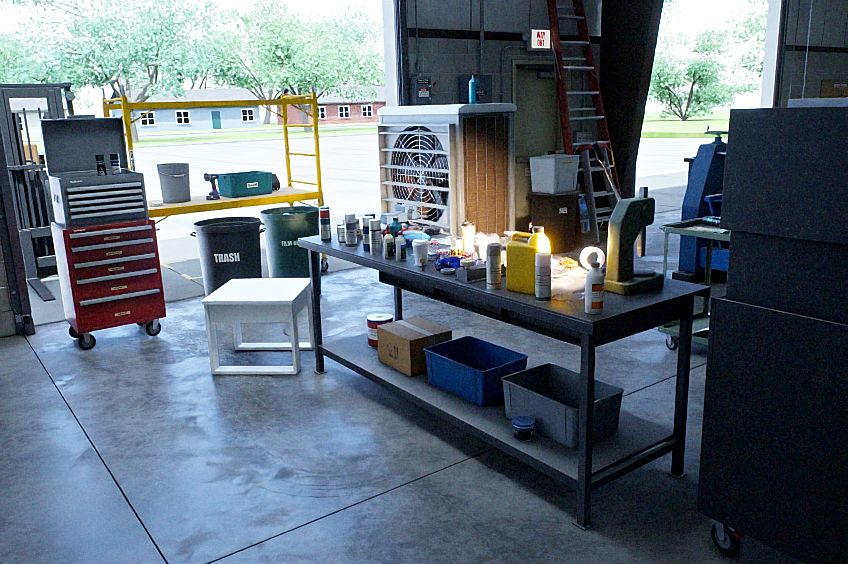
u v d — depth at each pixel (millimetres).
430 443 3650
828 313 2230
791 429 2355
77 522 3040
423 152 6290
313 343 5116
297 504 3125
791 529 2414
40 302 6688
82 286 5141
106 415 4117
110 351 5233
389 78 7539
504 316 3172
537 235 2946
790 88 11800
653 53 8715
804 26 12293
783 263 2320
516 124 8715
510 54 8264
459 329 5487
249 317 4600
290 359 4945
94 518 3066
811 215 2157
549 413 3194
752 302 2430
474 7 8049
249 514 3059
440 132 6103
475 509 3043
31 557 2808
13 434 3908
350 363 4283
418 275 3471
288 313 4573
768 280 2371
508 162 6371
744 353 2447
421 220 6542
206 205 6669
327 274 7450
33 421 4067
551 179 7899
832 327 2193
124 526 2999
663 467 3339
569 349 4967
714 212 6587
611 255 2962
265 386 4475
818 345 2237
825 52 12561
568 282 3184
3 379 4739
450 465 3422
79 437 3846
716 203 6581
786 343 2320
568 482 2922
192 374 4720
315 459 3521
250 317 4600
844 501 2252
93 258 5152
